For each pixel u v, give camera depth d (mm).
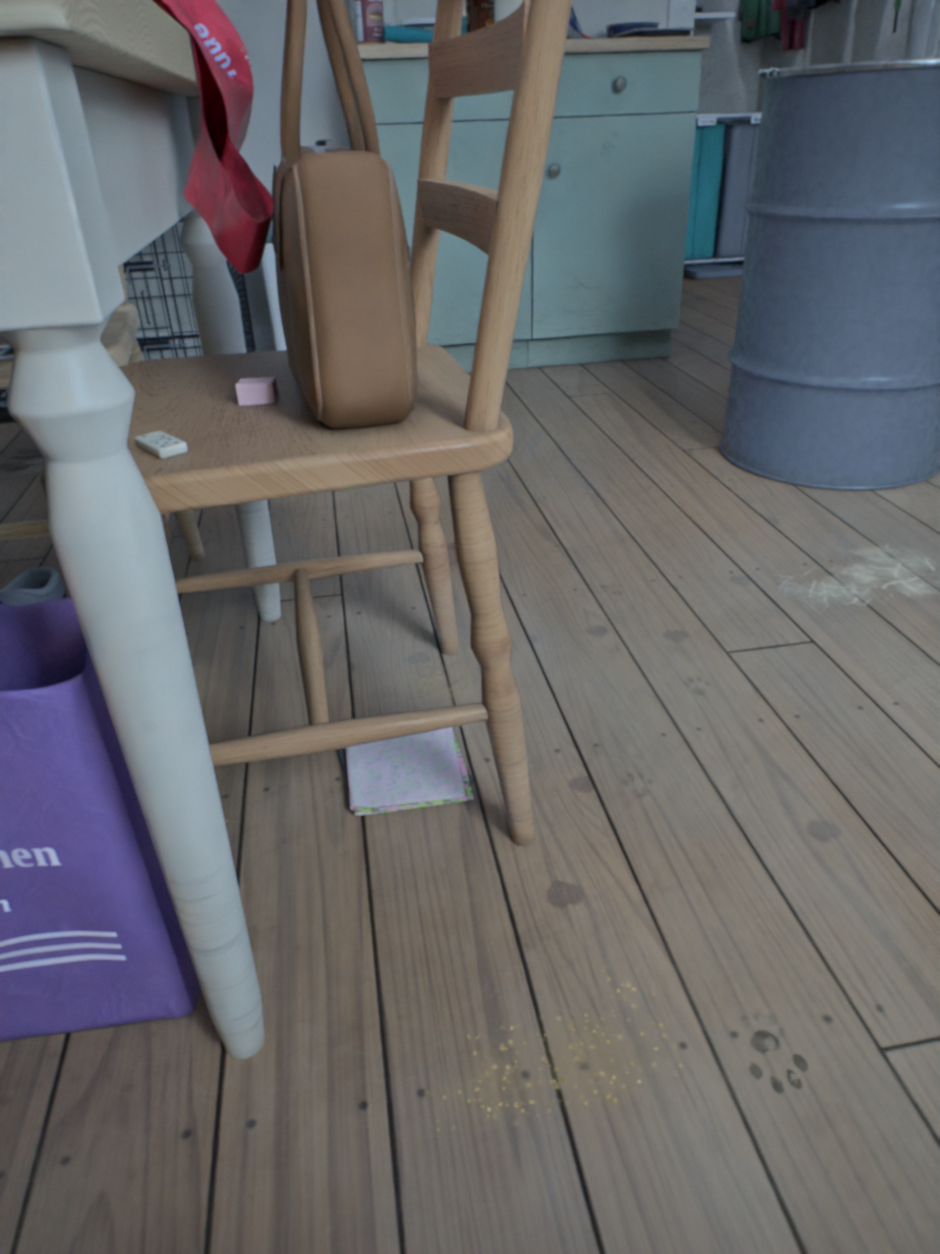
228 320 1122
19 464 2061
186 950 751
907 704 1115
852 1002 746
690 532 1596
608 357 2718
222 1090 697
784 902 843
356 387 697
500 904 853
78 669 705
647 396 2378
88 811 621
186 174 920
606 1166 637
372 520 1695
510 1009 752
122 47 443
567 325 2592
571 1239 596
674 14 2565
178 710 537
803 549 1518
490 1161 643
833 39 3394
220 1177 639
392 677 1210
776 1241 591
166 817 570
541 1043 723
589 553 1533
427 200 906
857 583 1403
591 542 1573
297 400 815
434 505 1107
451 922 836
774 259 1646
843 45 3337
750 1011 742
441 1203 619
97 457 453
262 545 1289
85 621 495
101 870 650
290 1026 745
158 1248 600
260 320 2807
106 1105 690
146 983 720
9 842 633
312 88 2516
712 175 3810
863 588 1387
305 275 659
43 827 626
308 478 677
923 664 1193
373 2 2158
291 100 665
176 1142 663
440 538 1141
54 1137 669
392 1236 601
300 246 655
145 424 764
